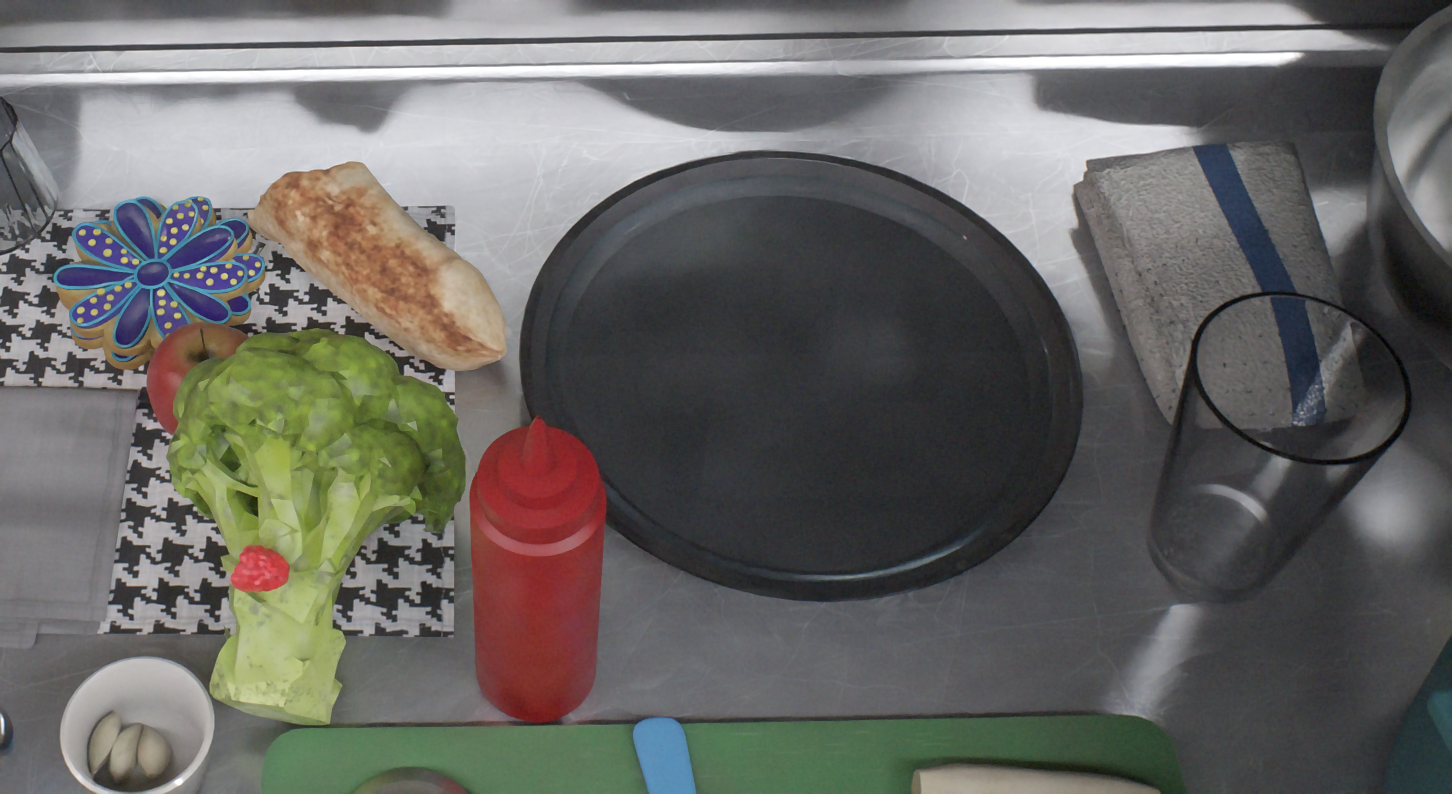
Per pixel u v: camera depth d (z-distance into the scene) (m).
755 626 0.905
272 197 1.032
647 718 0.877
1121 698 0.869
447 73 1.081
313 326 1.038
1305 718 0.857
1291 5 1.051
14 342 1.042
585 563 0.783
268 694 0.836
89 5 1.082
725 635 0.903
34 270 1.075
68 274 1.040
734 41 1.081
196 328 0.970
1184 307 0.965
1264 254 0.982
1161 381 0.959
